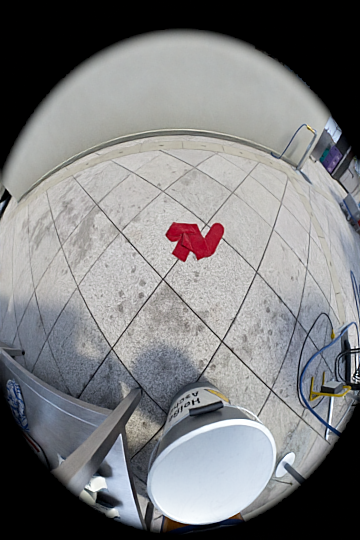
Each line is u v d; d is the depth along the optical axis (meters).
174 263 0.656
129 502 0.137
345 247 0.836
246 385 0.486
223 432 0.182
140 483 0.306
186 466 0.157
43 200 0.874
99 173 0.912
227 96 0.723
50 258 0.648
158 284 0.624
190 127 1.061
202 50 0.353
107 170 0.918
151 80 0.593
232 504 0.104
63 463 0.061
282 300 0.611
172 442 0.175
